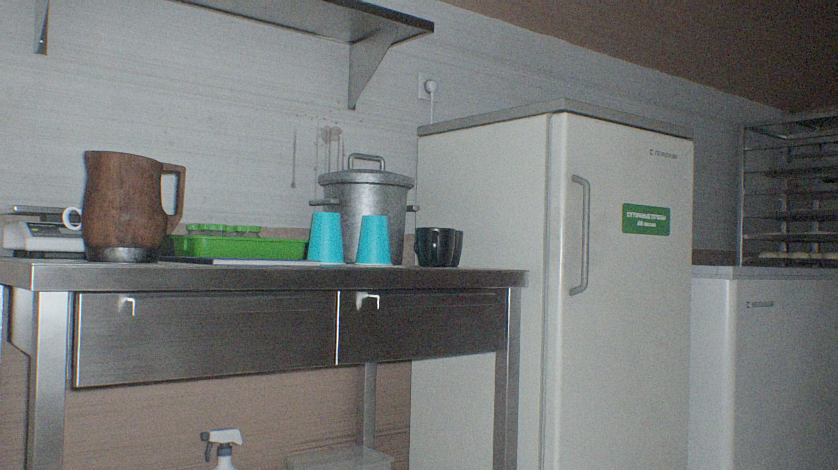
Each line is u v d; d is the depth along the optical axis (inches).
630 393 69.00
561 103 63.10
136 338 42.60
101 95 64.07
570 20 104.28
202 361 45.13
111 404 64.69
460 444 72.09
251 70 73.09
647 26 116.28
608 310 66.81
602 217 66.20
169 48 67.86
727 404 75.99
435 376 75.49
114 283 41.43
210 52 70.37
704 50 127.12
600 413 66.11
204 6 69.37
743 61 135.77
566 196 63.02
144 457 66.53
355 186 68.93
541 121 64.97
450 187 74.58
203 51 69.93
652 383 71.28
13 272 43.05
